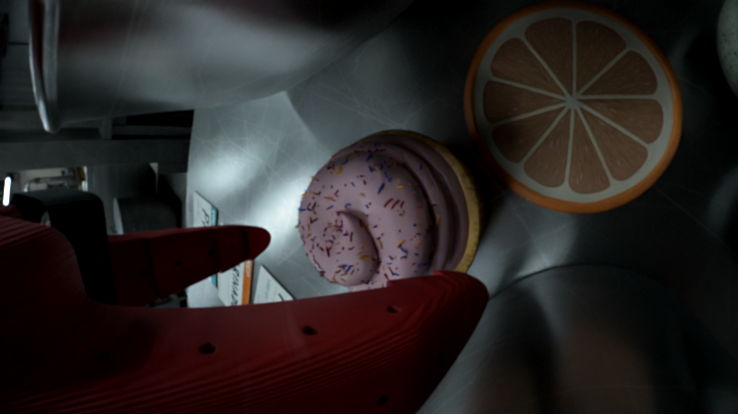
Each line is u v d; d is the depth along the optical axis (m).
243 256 0.082
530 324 0.064
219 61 0.054
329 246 0.079
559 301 0.068
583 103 0.078
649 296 0.059
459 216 0.079
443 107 0.111
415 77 0.116
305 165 0.157
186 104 0.075
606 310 0.056
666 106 0.063
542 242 0.098
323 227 0.081
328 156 0.147
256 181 0.186
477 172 0.108
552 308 0.067
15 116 0.659
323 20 0.058
